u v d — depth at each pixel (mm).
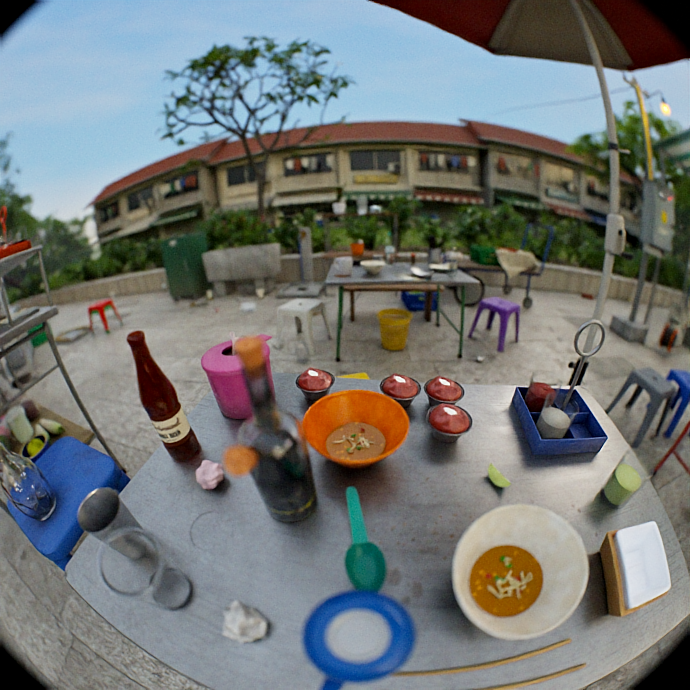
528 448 363
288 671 119
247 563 236
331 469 374
